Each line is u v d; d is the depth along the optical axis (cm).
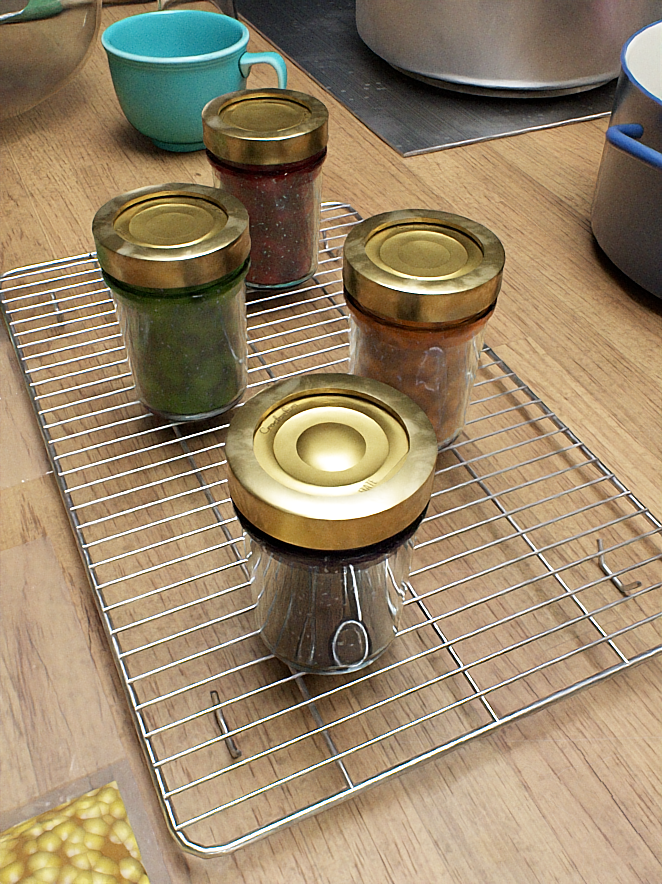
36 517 41.9
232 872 30.0
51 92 80.2
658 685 35.6
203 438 46.1
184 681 35.5
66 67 84.8
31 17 94.1
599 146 73.3
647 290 54.8
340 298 56.0
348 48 88.7
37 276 57.4
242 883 29.8
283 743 31.7
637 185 52.7
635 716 34.6
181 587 38.9
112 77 67.7
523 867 30.3
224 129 46.3
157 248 37.3
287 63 86.4
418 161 70.8
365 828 31.2
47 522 41.6
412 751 33.4
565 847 30.8
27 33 91.8
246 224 39.0
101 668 35.8
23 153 70.8
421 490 27.4
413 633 37.3
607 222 56.9
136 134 73.8
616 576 39.5
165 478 43.9
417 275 36.7
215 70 65.5
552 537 41.4
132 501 42.7
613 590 39.1
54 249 60.0
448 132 74.0
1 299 52.7
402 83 82.0
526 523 42.0
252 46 89.8
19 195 65.6
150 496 43.0
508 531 41.6
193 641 36.9
